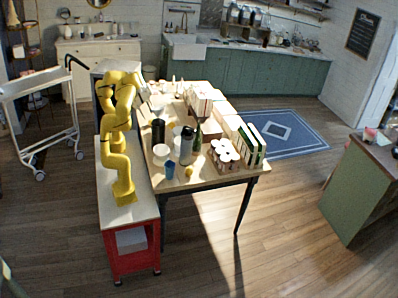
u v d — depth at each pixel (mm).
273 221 2402
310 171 3126
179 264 1913
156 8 3541
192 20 3841
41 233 1835
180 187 1494
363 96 4053
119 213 1345
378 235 2406
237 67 4001
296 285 1889
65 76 2096
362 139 2070
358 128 4446
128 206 1395
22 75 2466
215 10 3861
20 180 2197
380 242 2328
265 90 4501
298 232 2333
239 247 2122
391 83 4046
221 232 2219
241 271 1944
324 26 4726
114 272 1530
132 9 3412
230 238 2182
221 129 1870
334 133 4088
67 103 3448
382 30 3452
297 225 2401
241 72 4076
